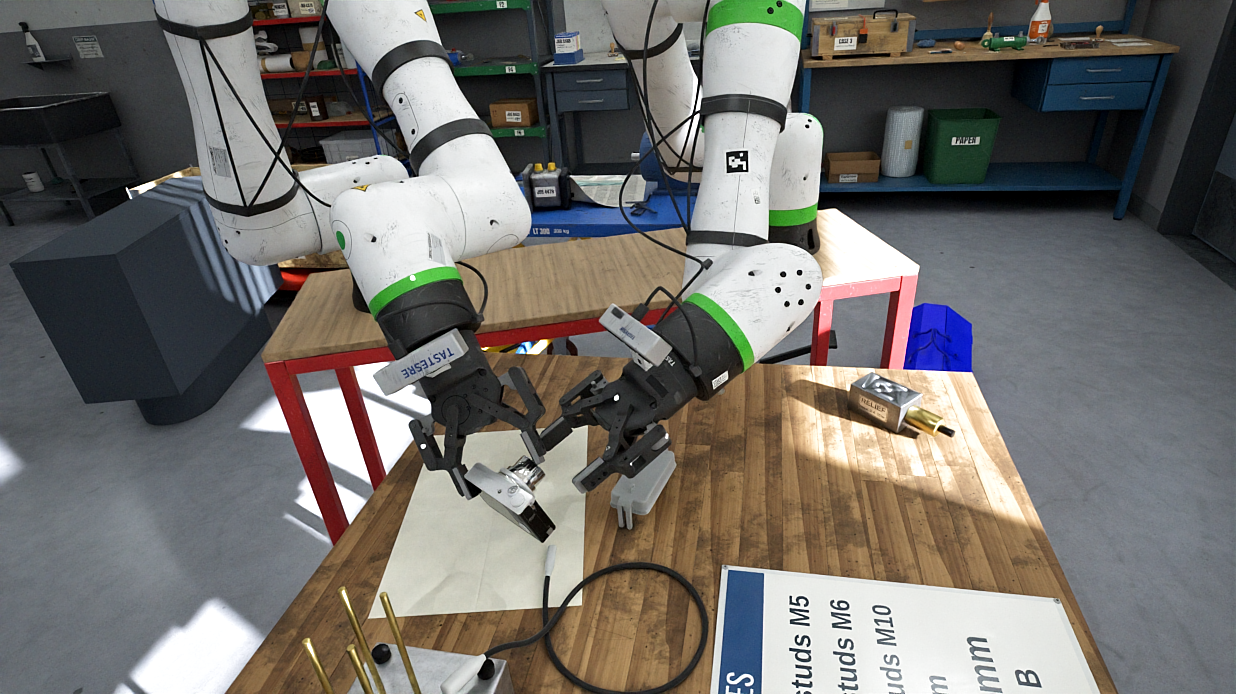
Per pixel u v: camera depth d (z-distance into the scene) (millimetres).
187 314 2495
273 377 1121
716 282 740
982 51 3504
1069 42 3439
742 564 691
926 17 3902
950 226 3790
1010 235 3618
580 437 896
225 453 2390
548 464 852
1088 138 4043
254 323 3038
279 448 2394
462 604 671
